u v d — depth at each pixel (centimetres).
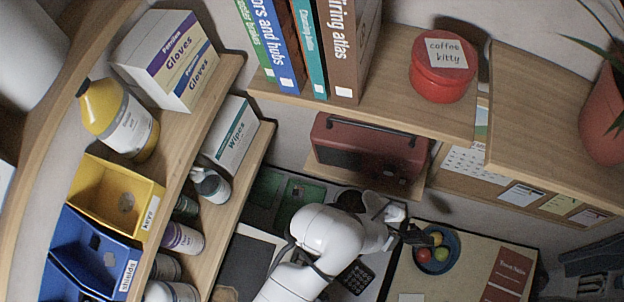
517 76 33.1
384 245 57.6
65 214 44.4
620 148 21.2
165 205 49.0
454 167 73.6
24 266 36.1
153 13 46.9
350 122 60.0
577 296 120.2
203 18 53.7
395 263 189.1
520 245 119.2
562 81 31.9
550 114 30.5
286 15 28.1
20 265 35.2
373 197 57.2
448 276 114.7
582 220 68.8
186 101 52.4
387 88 37.1
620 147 21.2
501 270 110.6
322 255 39.5
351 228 40.4
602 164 26.2
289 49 31.3
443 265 116.5
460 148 64.6
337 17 24.3
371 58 38.7
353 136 63.0
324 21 25.2
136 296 44.0
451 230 121.5
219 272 79.5
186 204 71.0
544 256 123.0
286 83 36.8
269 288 39.2
